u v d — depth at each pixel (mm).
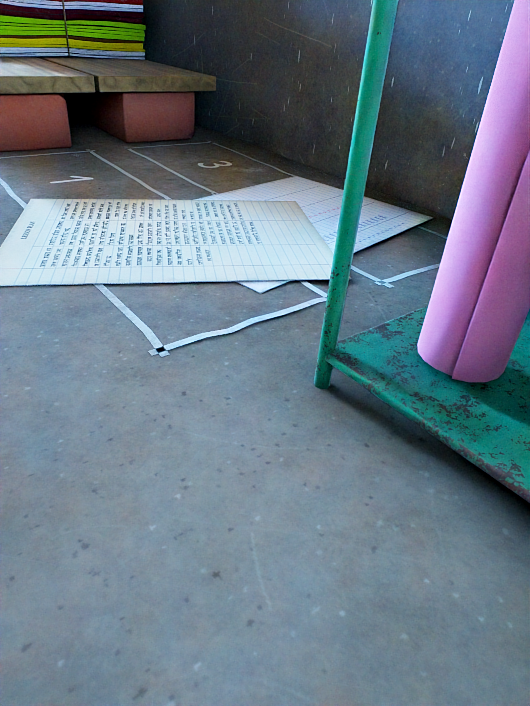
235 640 179
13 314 351
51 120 724
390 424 282
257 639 180
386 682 171
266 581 198
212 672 169
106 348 324
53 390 286
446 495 242
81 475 236
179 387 296
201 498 230
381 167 660
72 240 462
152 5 998
